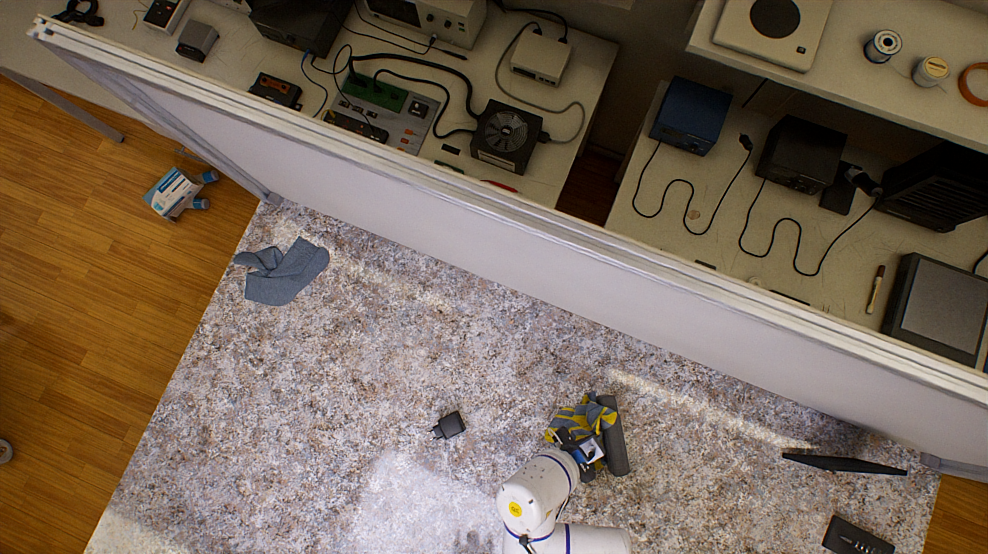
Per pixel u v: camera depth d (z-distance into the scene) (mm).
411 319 1469
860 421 1299
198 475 1411
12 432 2272
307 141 753
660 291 888
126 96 964
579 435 1331
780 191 1581
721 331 985
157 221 2423
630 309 1118
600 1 1444
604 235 716
